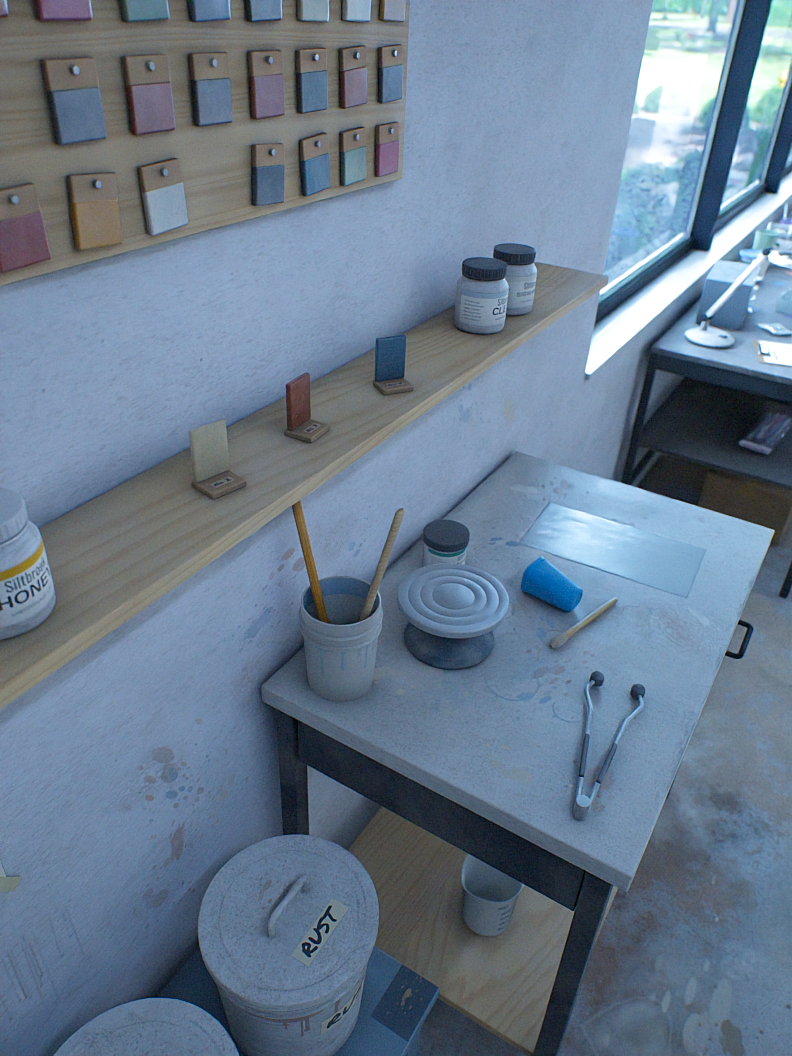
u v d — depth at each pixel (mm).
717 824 2115
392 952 1574
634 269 3293
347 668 1208
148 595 735
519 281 1362
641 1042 1662
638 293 2954
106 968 1173
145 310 836
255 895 1181
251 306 976
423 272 1310
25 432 759
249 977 1085
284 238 988
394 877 1707
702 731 2385
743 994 1752
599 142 1803
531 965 1564
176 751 1147
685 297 3148
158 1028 1025
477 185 1373
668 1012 1714
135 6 687
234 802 1342
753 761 2298
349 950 1121
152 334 855
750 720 2430
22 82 634
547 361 1982
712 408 3247
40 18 624
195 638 1098
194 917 1352
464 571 1386
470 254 1434
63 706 921
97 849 1063
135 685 1020
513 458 1937
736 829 2105
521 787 1130
